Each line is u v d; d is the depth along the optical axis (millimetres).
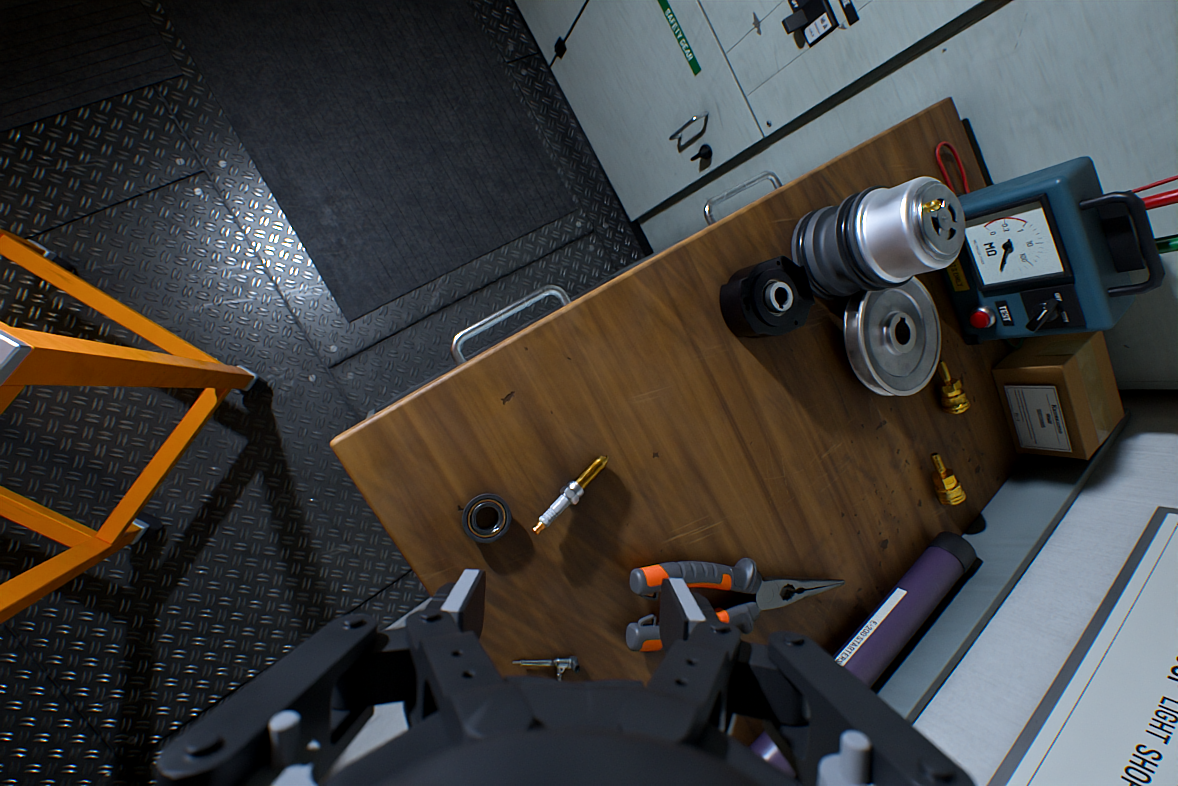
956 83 613
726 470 442
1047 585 477
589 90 1173
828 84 726
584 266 1357
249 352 1051
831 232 448
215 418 1022
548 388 382
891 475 525
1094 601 440
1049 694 388
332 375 1114
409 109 1190
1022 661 428
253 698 94
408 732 90
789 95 785
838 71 704
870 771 90
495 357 368
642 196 1226
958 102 622
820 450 486
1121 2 465
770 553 458
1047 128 562
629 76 1044
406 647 127
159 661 966
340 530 1107
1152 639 383
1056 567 489
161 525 956
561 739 53
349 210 1133
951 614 489
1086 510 527
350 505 1118
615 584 398
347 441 328
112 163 964
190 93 1019
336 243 1119
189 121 1018
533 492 375
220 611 1011
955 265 544
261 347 1060
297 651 112
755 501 453
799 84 762
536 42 1306
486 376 365
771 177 621
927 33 593
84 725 914
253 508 1043
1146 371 600
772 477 461
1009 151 604
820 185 499
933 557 513
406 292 1176
